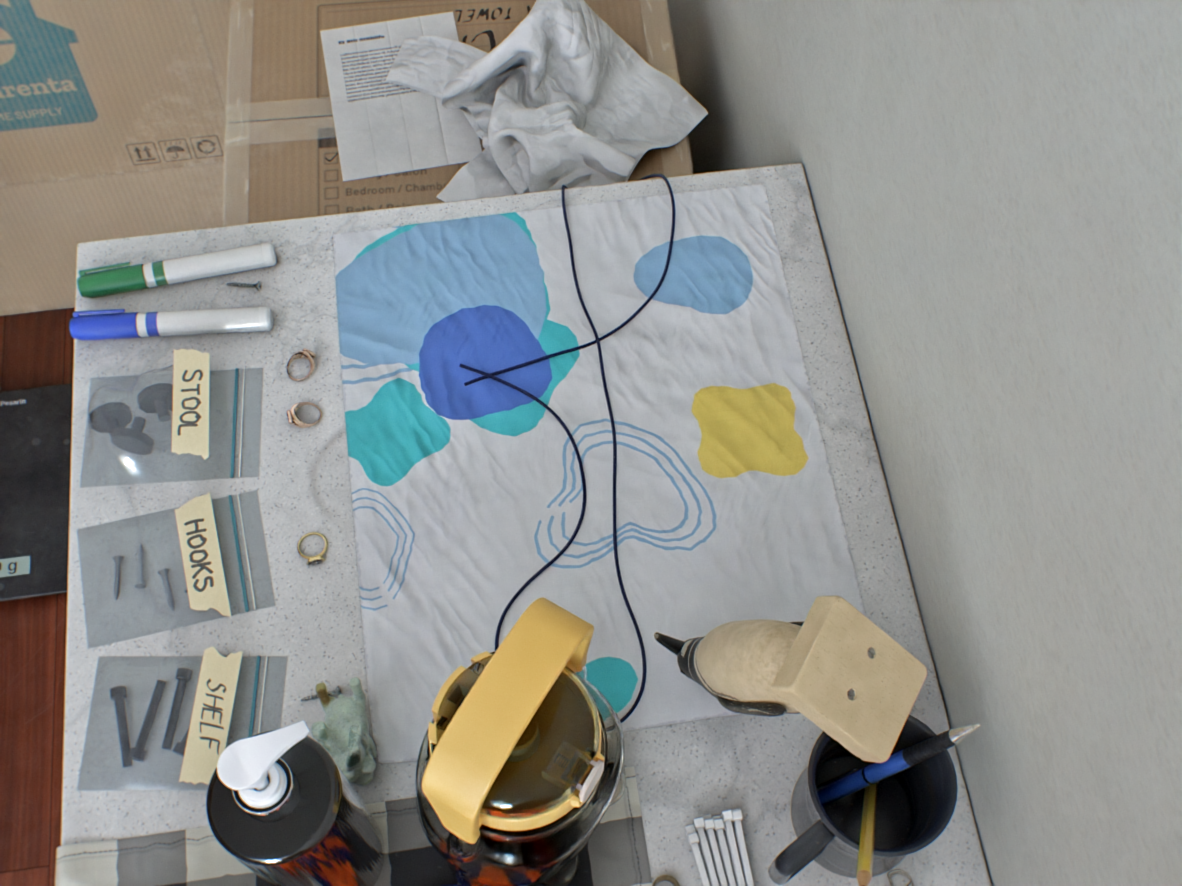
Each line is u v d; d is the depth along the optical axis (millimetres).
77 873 797
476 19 1278
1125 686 595
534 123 1167
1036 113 612
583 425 933
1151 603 560
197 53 1565
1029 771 723
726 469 919
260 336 962
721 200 1017
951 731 729
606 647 864
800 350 961
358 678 818
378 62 1253
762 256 995
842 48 899
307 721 841
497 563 888
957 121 709
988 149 673
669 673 857
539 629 643
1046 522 659
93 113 1614
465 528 898
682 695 851
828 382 951
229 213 1179
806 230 1007
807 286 985
